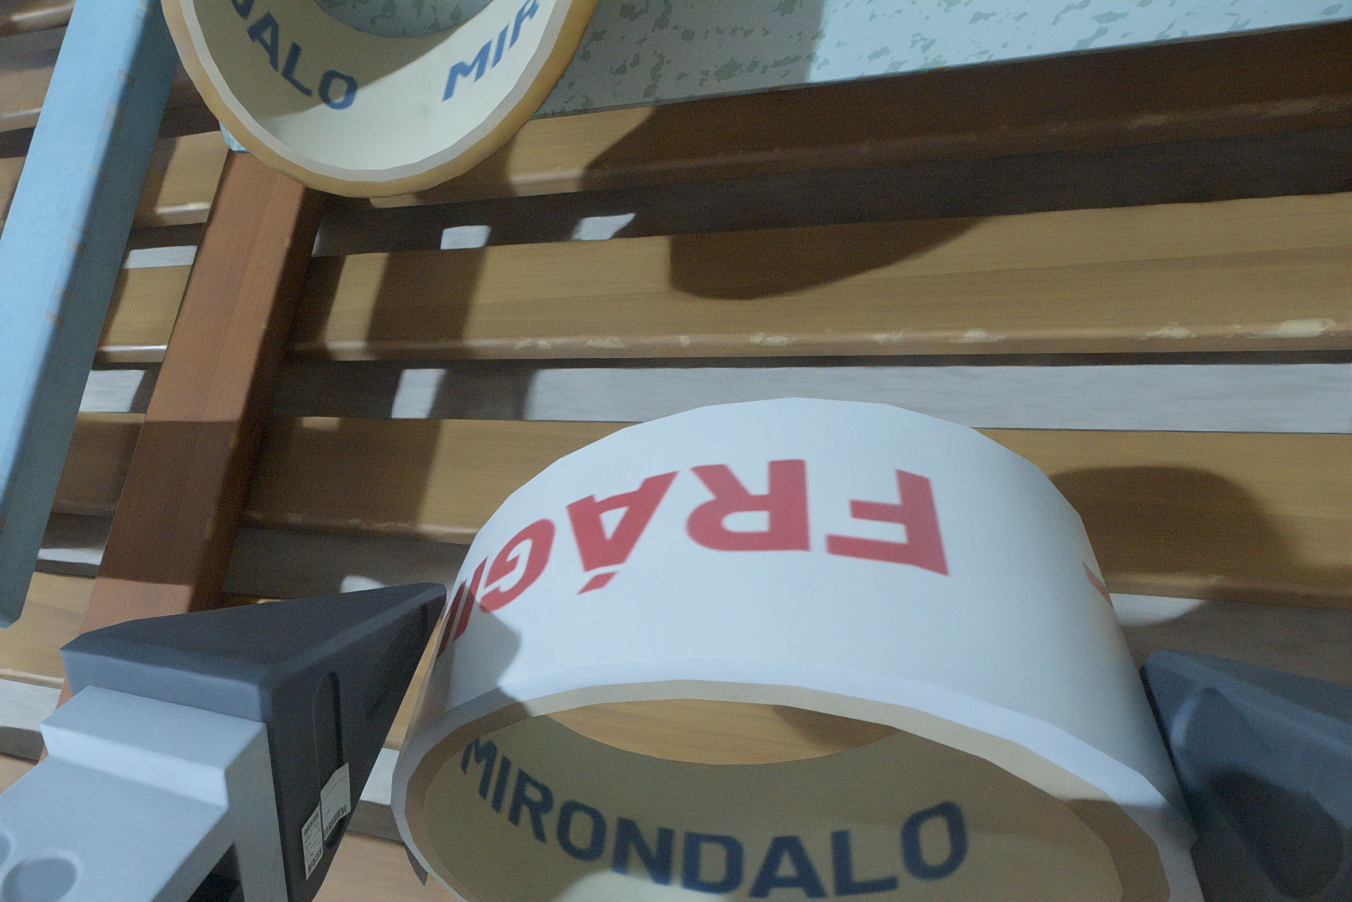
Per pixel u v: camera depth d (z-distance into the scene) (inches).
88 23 9.48
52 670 13.96
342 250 17.56
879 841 4.73
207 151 16.84
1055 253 10.80
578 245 13.22
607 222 15.65
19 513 8.42
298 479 13.56
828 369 13.17
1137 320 10.24
